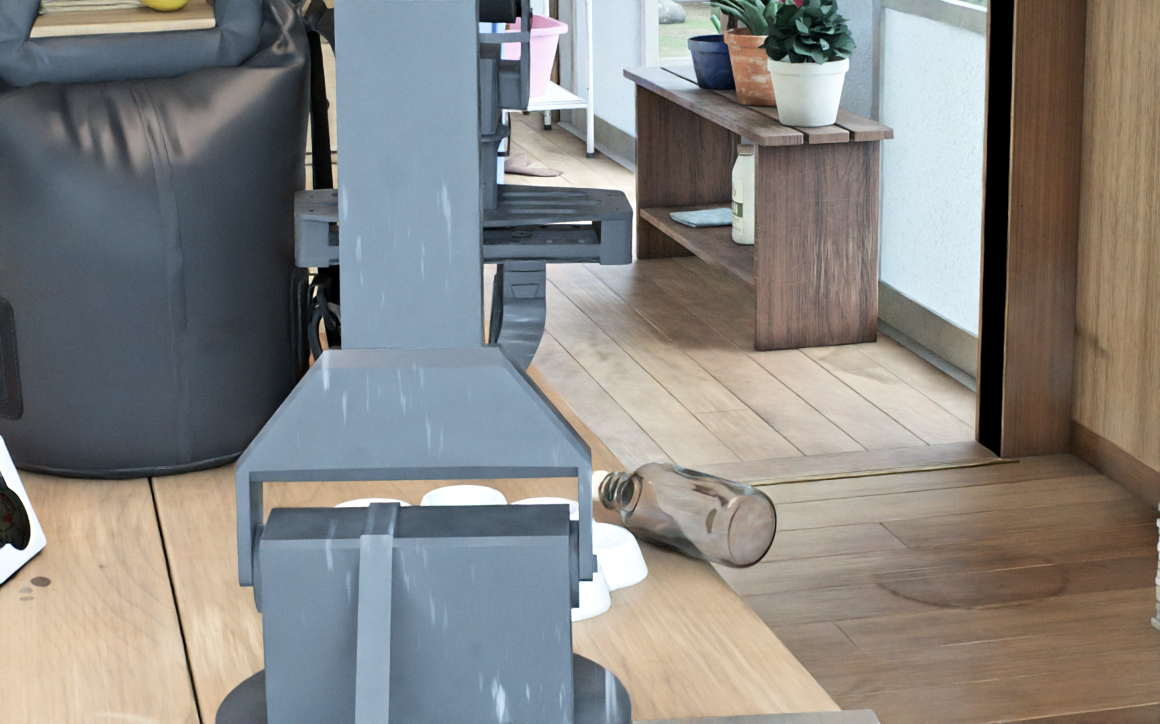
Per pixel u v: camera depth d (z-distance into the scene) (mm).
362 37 652
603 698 690
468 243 656
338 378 653
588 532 658
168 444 1219
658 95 5075
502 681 664
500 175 5834
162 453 1221
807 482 3566
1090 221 3557
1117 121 3442
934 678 2804
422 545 654
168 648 996
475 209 656
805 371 4207
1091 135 3531
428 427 654
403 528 663
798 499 3485
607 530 1090
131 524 1159
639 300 4775
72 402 1207
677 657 978
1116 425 3523
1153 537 3292
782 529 3352
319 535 659
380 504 681
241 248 1217
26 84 1232
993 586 3109
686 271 5036
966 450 3716
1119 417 3511
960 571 3169
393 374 653
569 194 1059
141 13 2784
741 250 4672
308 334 1283
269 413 1254
